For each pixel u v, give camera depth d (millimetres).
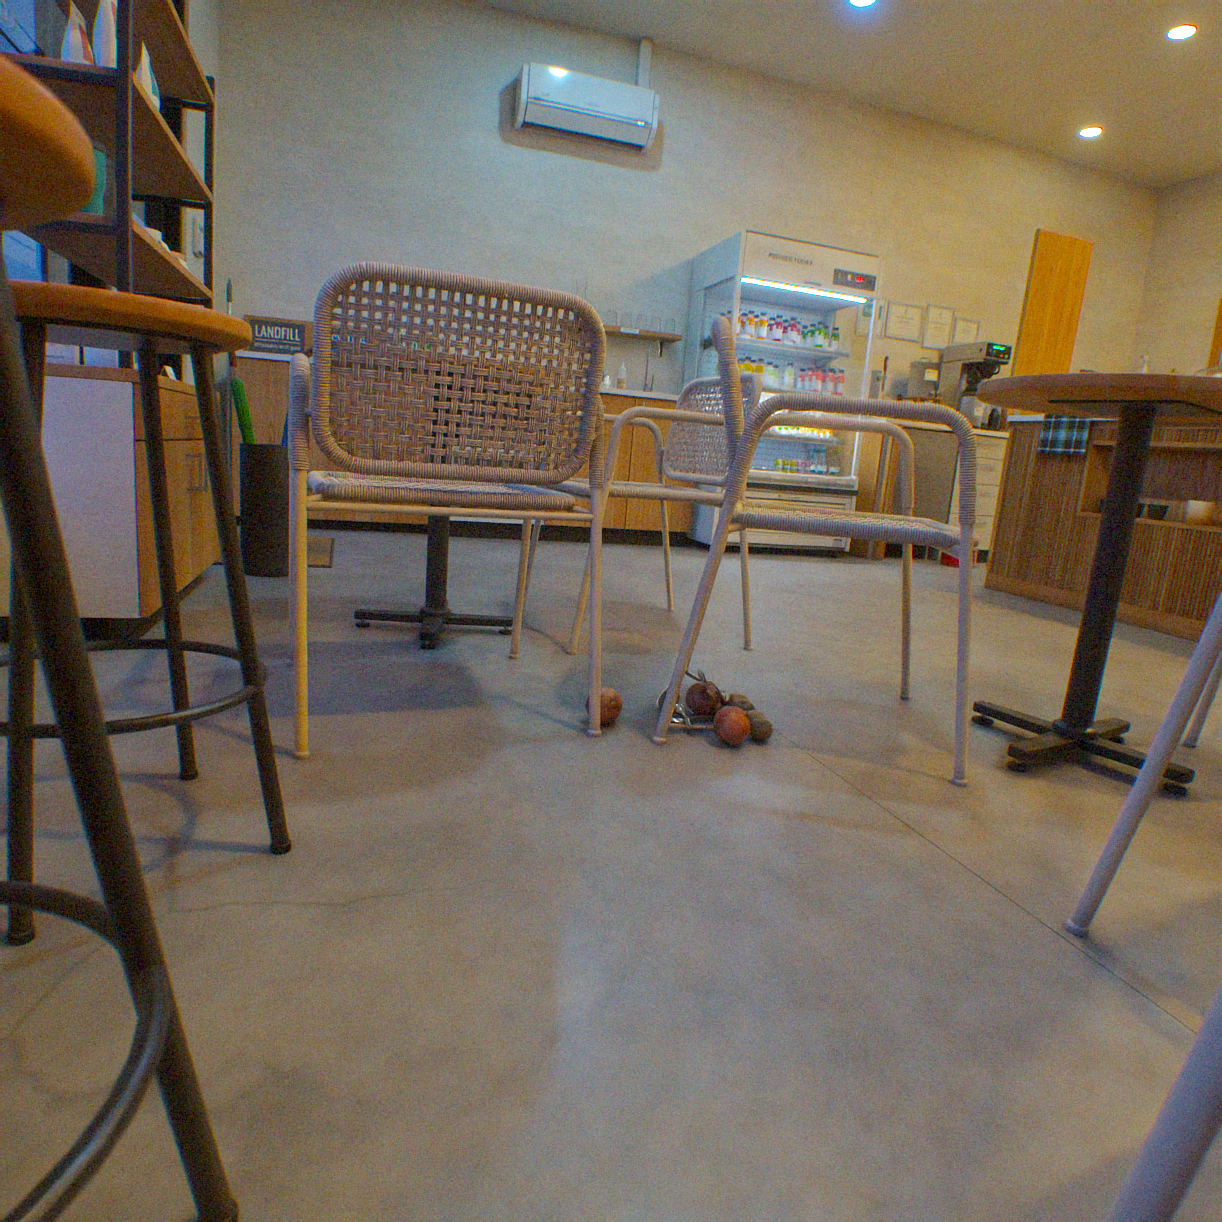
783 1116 636
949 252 5522
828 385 4906
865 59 4556
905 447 1792
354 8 4115
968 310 5671
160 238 2089
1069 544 3619
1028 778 1439
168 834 997
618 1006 755
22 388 344
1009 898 1008
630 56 4596
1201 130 4928
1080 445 3524
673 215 4880
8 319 336
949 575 4545
